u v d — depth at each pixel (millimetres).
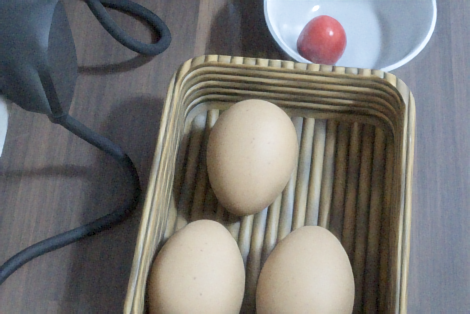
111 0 519
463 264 442
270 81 456
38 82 359
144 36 513
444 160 470
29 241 454
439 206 458
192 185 460
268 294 395
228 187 426
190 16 519
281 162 428
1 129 374
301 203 454
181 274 393
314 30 469
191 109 474
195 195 457
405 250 398
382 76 442
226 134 430
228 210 434
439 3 519
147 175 470
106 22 460
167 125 432
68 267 447
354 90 453
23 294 441
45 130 485
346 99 461
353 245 442
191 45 509
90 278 444
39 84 360
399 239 401
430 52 503
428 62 500
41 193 467
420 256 445
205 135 474
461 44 505
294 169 463
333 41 468
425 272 441
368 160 464
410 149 422
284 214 451
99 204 463
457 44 505
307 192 457
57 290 441
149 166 473
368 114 470
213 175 432
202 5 522
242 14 519
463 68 497
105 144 442
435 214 456
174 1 524
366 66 490
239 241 445
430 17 469
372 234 445
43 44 348
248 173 423
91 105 492
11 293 441
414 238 450
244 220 450
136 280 394
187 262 395
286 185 459
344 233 445
